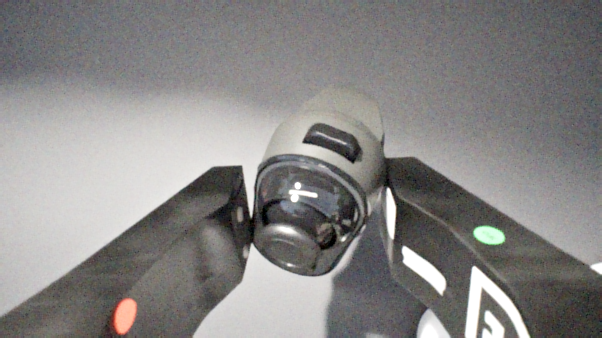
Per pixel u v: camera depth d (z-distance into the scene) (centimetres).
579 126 16.9
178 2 20.7
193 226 7.7
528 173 16.9
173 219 7.9
